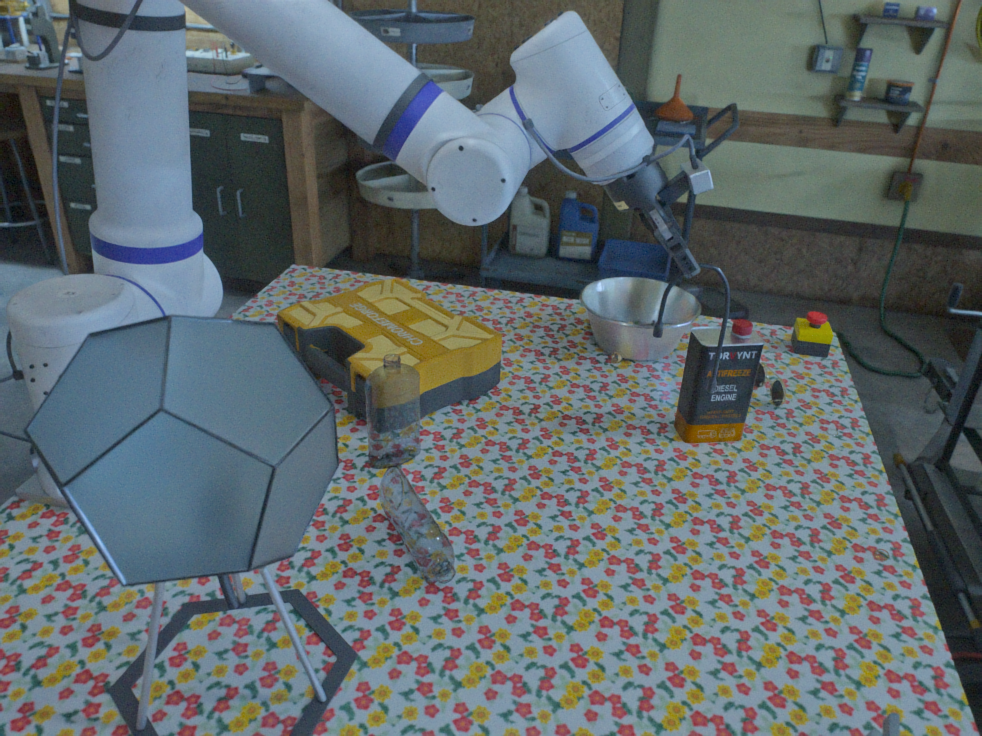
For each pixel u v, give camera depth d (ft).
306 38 2.693
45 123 11.041
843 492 4.055
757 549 3.649
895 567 3.581
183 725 2.731
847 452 4.376
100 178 3.578
